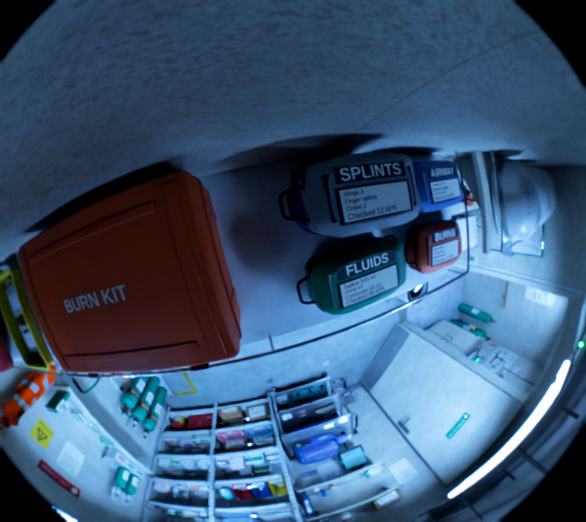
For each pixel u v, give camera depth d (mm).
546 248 582
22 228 148
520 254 812
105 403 1076
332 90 141
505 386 853
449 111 168
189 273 223
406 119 209
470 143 304
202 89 108
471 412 974
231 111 151
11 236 136
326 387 2190
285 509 772
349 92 145
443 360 1596
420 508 504
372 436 1617
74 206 211
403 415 1603
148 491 724
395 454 1274
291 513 754
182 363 238
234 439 1697
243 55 83
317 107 172
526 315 1475
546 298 1137
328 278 323
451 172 352
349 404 2154
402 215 273
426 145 344
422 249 390
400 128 245
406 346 2148
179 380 2034
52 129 60
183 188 210
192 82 96
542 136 138
